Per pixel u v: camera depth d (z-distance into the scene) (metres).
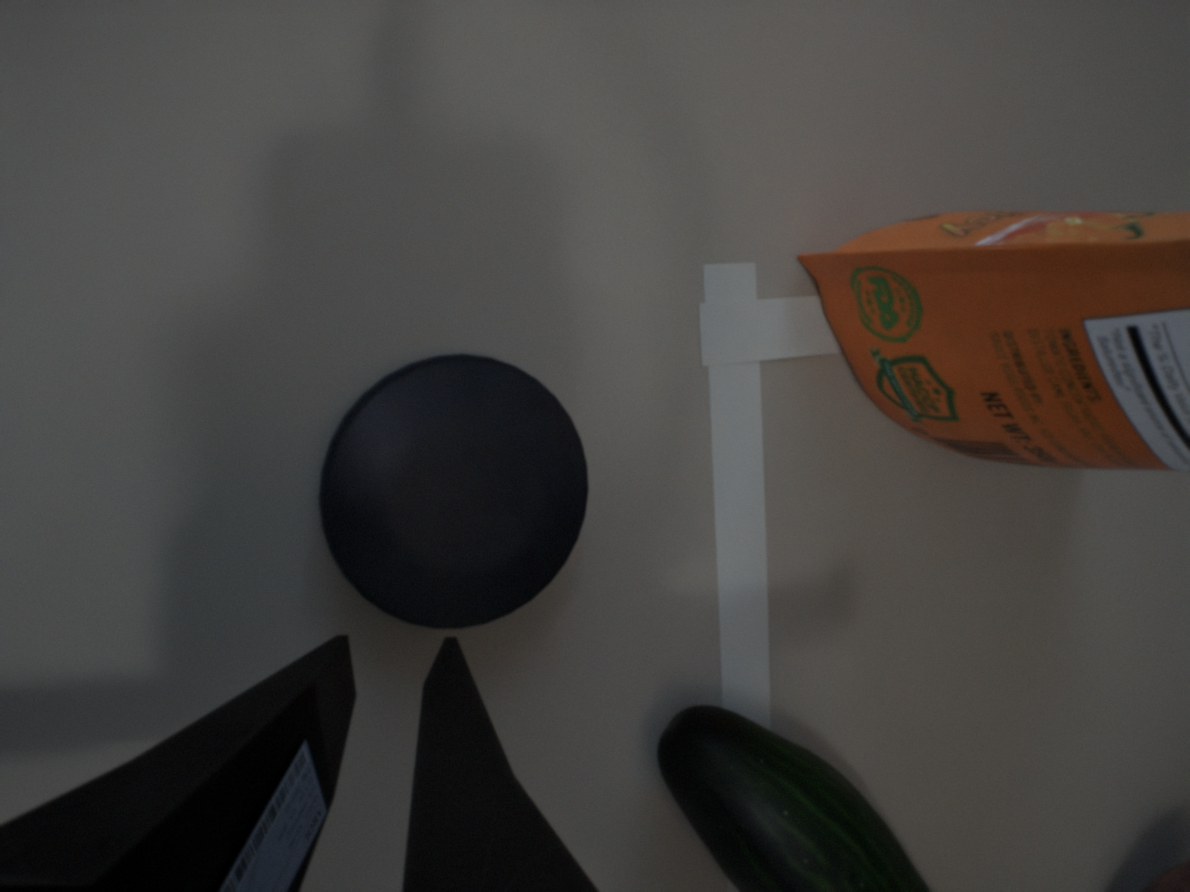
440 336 0.178
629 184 0.192
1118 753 0.301
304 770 0.104
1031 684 0.272
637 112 0.191
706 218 0.201
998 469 0.253
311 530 0.171
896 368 0.207
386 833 0.184
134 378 0.154
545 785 0.199
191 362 0.158
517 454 0.176
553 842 0.076
